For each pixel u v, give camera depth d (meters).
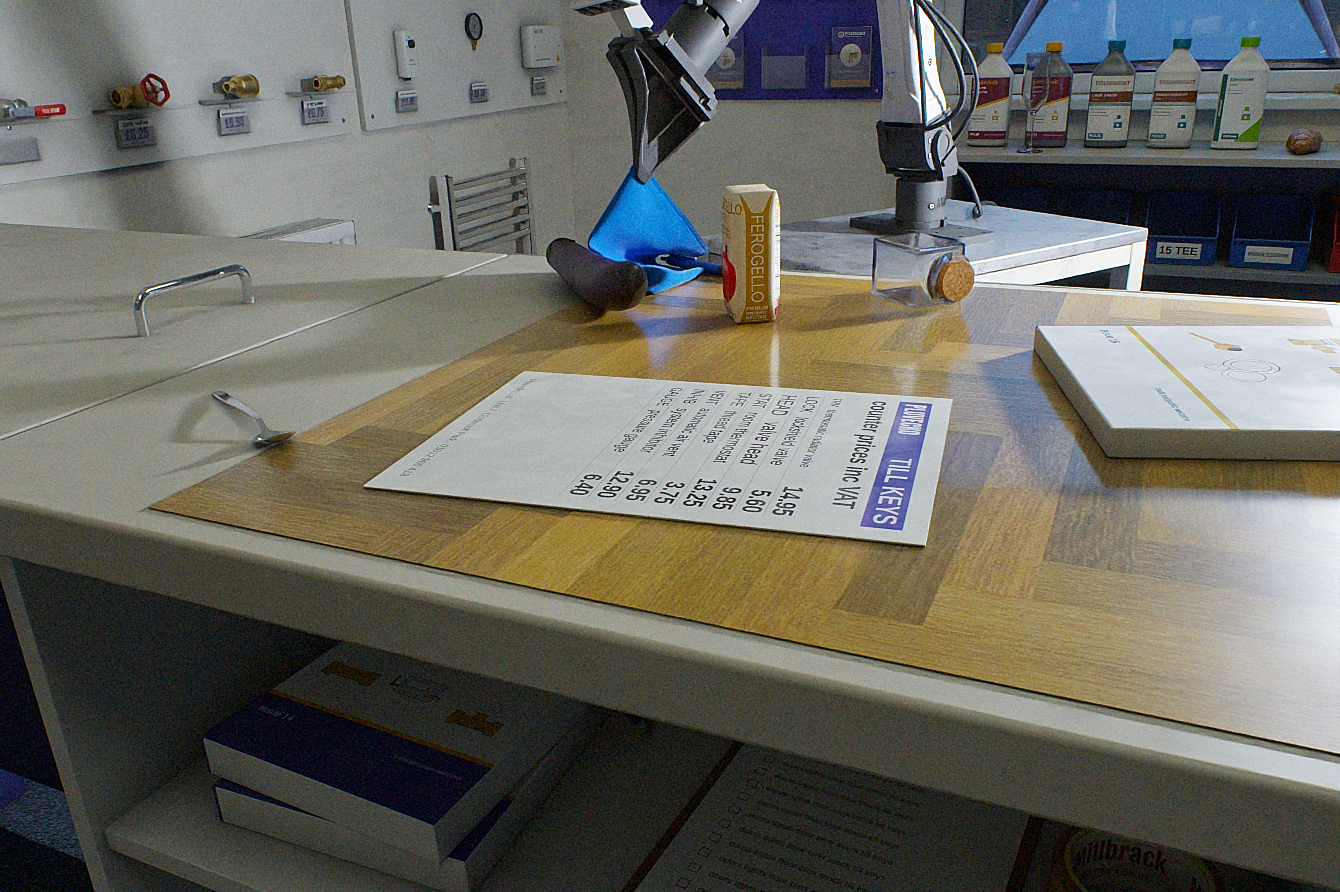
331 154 2.364
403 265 1.137
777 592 0.454
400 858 0.697
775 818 0.740
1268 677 0.384
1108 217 2.639
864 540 0.495
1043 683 0.386
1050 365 0.715
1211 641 0.408
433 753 0.725
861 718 0.391
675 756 0.814
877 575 0.465
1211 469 0.559
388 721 0.761
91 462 0.627
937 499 0.536
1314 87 2.540
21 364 0.828
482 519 0.532
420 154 2.644
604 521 0.525
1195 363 0.669
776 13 2.883
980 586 0.453
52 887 1.606
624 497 0.547
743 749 0.812
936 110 1.274
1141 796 0.355
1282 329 0.733
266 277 1.103
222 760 0.749
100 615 0.734
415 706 0.777
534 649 0.449
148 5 1.882
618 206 1.000
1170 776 0.348
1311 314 0.832
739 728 0.417
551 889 0.692
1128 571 0.461
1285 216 2.479
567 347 0.817
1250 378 0.638
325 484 0.581
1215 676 0.386
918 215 1.335
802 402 0.675
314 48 2.254
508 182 3.009
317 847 0.728
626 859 0.714
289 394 0.735
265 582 0.508
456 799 0.681
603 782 0.788
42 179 1.764
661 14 3.017
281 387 0.751
